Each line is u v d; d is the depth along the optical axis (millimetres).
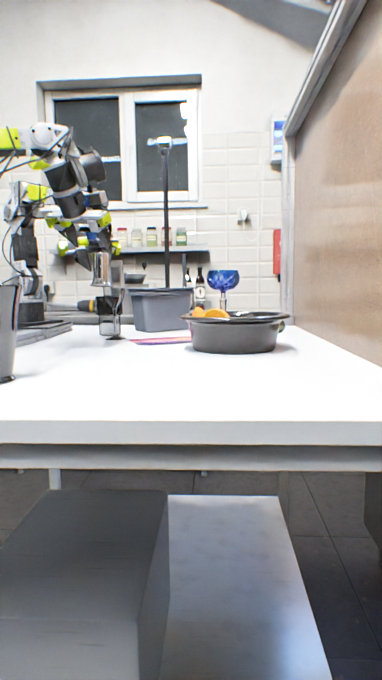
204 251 2708
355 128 856
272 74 2612
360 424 452
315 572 1577
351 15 829
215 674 913
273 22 2576
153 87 2792
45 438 474
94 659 684
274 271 2716
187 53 2628
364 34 801
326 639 1278
